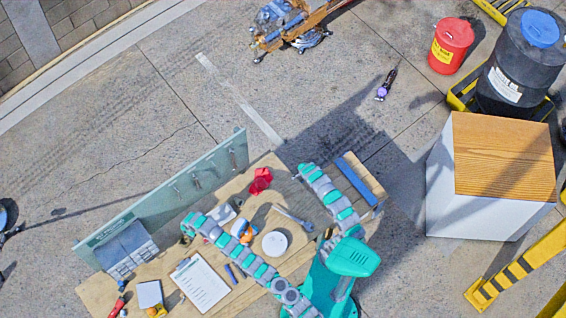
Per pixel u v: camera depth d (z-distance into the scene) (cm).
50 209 402.4
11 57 427.8
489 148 349.1
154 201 277.6
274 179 333.0
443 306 376.9
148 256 282.0
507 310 374.9
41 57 456.5
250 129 440.7
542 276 387.2
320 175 259.3
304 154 431.6
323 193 253.2
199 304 295.3
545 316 127.1
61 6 430.6
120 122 440.9
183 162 425.5
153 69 466.5
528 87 380.2
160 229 315.7
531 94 387.6
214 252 310.5
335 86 462.3
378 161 430.6
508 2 519.9
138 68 466.8
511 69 377.3
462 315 373.6
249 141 435.7
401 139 440.4
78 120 440.9
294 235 316.8
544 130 357.3
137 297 295.8
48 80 459.7
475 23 504.0
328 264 232.8
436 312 374.8
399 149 436.1
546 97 446.3
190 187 294.6
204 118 444.4
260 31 442.4
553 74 365.6
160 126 440.0
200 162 281.4
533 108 411.7
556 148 441.3
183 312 293.2
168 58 472.3
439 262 392.8
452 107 454.3
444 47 442.0
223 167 304.6
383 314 374.1
